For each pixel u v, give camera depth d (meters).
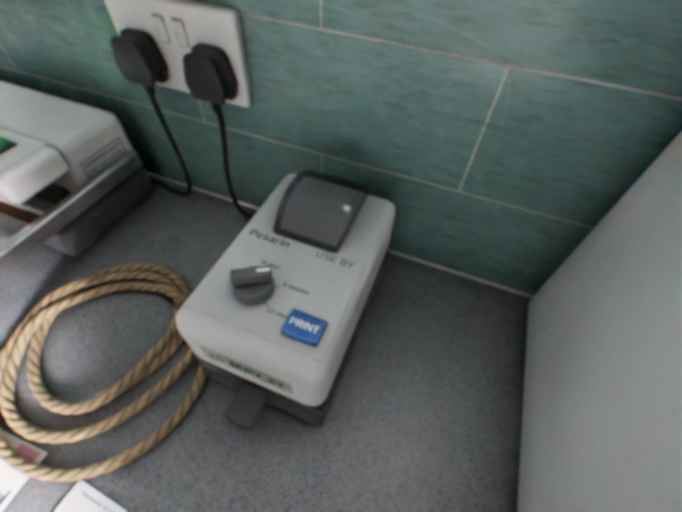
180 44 0.331
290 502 0.280
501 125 0.284
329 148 0.366
